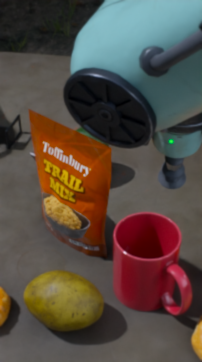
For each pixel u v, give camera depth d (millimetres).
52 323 606
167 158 436
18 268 718
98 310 611
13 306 669
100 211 681
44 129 675
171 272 603
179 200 823
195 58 206
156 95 231
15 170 883
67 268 718
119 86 231
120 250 613
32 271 714
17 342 627
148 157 908
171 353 614
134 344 624
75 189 665
